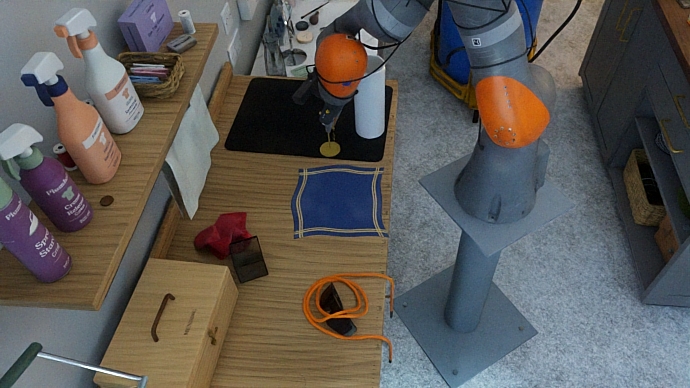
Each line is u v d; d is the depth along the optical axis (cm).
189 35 124.8
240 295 136.9
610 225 253.8
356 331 129.5
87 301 83.1
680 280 203.1
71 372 111.7
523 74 119.2
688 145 188.0
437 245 250.3
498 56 117.7
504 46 116.5
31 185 82.0
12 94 91.3
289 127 175.3
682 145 191.9
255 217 152.7
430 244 250.8
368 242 145.7
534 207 155.8
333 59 125.8
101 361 113.5
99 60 96.3
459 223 153.2
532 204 153.8
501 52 117.1
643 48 228.4
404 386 209.4
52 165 83.4
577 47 341.2
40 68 80.5
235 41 203.1
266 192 158.5
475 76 123.7
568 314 226.0
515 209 150.0
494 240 149.1
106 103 100.2
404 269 242.8
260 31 240.5
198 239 147.5
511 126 122.7
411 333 222.2
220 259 143.0
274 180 161.3
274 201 156.2
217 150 170.3
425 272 241.4
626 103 242.6
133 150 103.7
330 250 144.6
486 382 209.2
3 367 92.5
